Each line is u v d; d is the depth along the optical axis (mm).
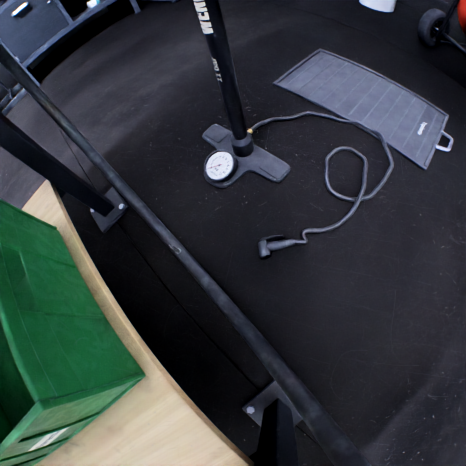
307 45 734
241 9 947
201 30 911
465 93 544
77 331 225
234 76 379
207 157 568
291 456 207
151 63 871
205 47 836
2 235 213
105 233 604
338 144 561
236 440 381
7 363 301
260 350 249
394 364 373
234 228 538
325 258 477
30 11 734
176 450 226
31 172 797
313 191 532
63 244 351
